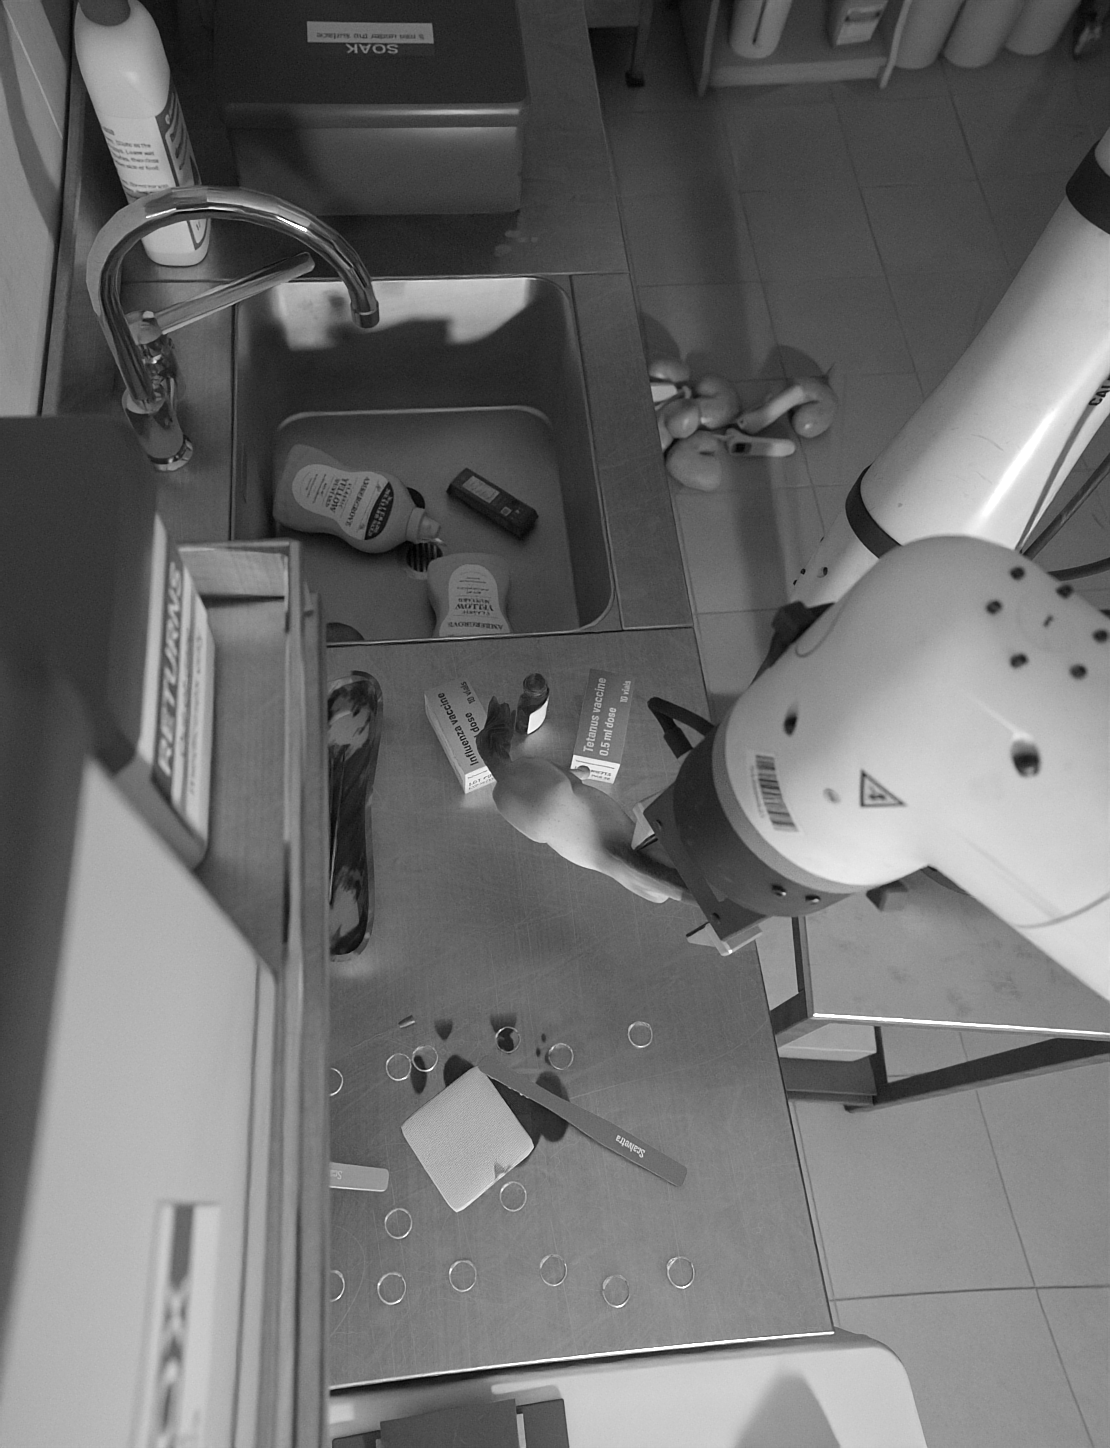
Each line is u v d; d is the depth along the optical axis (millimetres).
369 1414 708
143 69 941
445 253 1141
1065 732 322
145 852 225
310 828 410
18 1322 157
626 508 1006
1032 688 323
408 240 1147
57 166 986
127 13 932
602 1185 745
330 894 813
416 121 1062
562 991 802
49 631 296
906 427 716
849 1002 872
